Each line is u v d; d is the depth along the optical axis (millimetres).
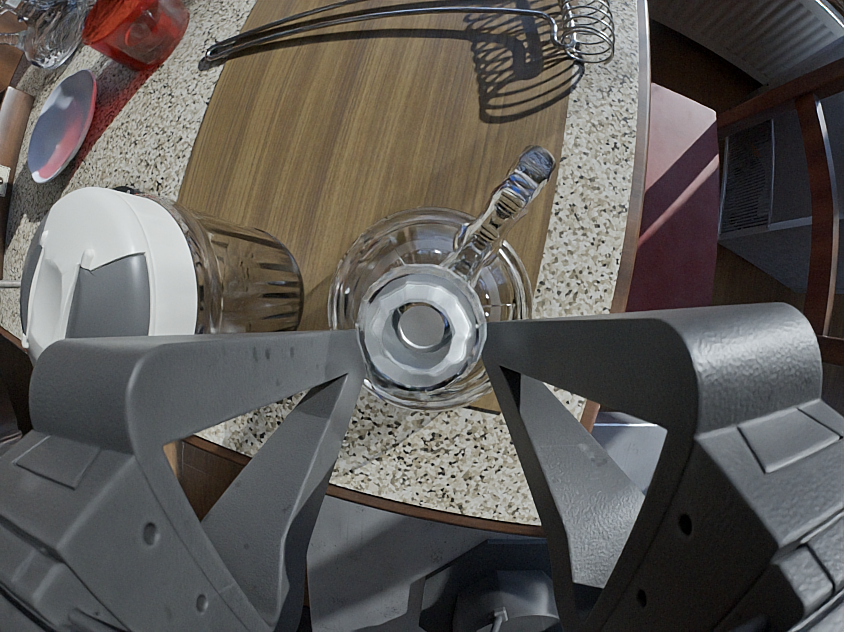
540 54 191
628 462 352
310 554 375
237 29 200
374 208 202
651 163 456
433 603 362
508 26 191
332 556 373
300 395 211
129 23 203
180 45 202
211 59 199
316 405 77
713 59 840
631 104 192
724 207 842
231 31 200
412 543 367
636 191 196
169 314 89
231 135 203
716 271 898
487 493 209
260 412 213
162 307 85
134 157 209
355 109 199
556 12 188
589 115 194
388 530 368
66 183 213
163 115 206
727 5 526
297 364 60
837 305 866
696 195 455
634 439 350
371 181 201
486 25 192
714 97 860
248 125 202
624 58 189
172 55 203
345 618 379
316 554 374
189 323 99
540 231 198
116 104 207
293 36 198
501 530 212
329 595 378
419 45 195
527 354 65
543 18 180
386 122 199
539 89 193
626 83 191
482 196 199
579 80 193
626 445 351
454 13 192
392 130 199
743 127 413
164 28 190
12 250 221
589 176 196
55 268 69
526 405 73
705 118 444
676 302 466
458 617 326
